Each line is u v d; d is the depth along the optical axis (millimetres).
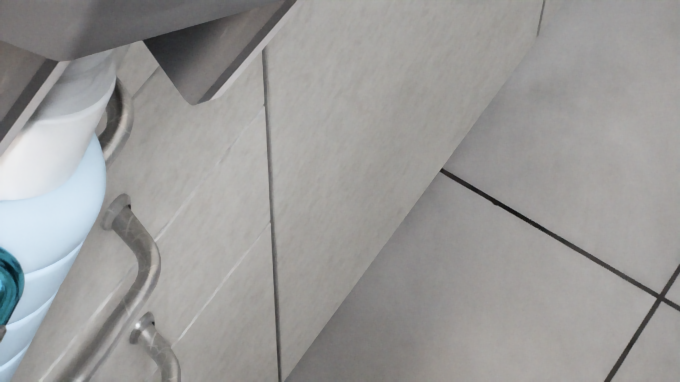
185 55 346
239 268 1097
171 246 964
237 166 991
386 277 1569
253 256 1110
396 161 1305
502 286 1566
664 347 1539
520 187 1615
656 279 1571
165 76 831
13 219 342
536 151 1634
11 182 340
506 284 1567
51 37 255
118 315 831
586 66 1680
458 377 1523
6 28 254
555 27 1702
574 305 1558
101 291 906
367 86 1135
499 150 1634
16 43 256
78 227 356
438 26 1211
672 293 1564
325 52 1023
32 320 369
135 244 850
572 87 1668
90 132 351
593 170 1625
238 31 333
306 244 1206
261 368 1275
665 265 1578
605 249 1585
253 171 1021
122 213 856
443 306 1556
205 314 1085
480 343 1539
